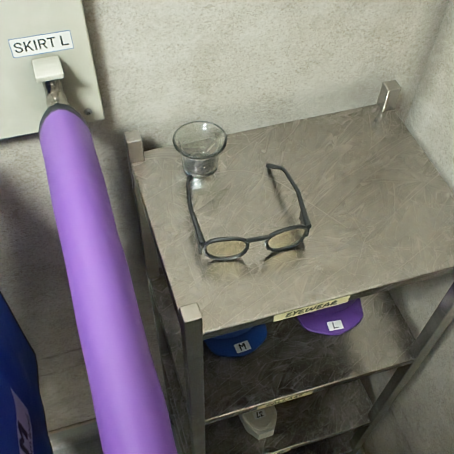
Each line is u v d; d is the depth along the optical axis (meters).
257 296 0.697
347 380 0.967
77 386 1.448
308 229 0.723
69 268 0.561
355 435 1.371
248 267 0.720
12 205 0.881
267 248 0.719
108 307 0.510
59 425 1.611
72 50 0.680
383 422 1.425
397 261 0.730
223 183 0.799
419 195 0.793
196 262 0.723
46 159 0.644
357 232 0.755
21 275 1.024
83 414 1.600
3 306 0.867
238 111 0.865
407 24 0.829
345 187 0.799
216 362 0.975
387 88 0.859
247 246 0.706
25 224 0.923
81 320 0.524
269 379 0.959
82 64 0.699
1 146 0.786
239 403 0.935
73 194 0.584
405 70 0.902
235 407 0.931
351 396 1.284
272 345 0.995
